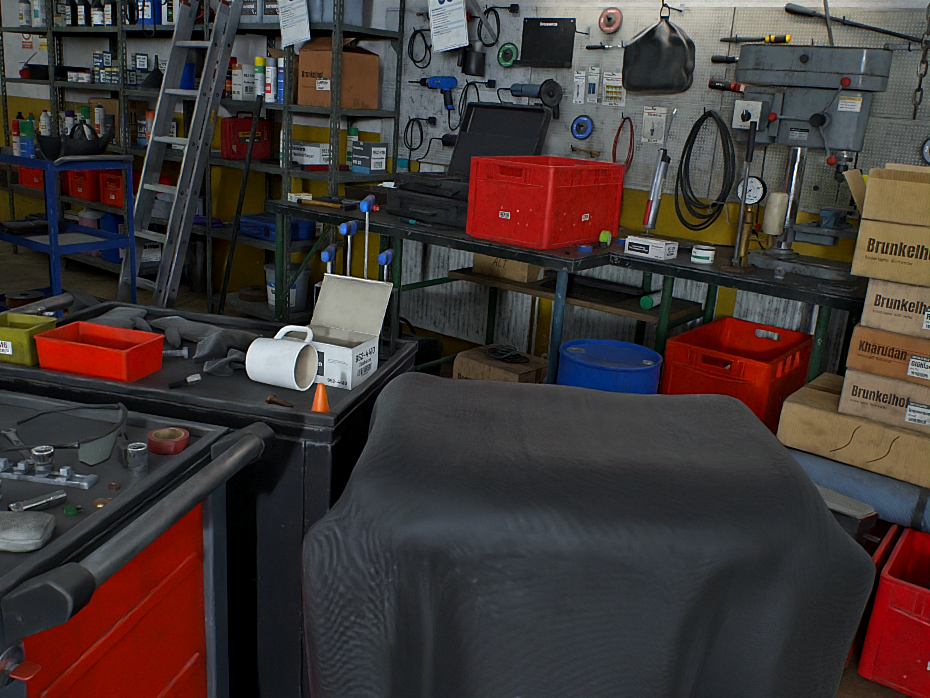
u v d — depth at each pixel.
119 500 0.966
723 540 0.989
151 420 1.205
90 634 0.960
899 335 2.473
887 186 2.384
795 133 3.161
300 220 5.170
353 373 1.462
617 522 0.996
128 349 1.392
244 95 4.912
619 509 1.007
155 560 1.080
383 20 4.779
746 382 3.049
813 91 3.095
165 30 5.644
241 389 1.428
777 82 3.133
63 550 0.865
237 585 1.417
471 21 4.406
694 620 1.005
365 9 4.844
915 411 2.481
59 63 6.850
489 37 4.358
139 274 5.963
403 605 1.024
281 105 4.660
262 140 5.251
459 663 1.039
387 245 5.076
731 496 1.028
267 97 4.790
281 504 1.355
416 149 4.750
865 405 2.560
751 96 3.231
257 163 4.982
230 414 1.328
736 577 1.001
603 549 0.988
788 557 1.004
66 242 4.360
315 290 1.634
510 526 0.991
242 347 1.561
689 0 3.715
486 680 1.034
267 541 1.380
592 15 3.990
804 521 1.017
